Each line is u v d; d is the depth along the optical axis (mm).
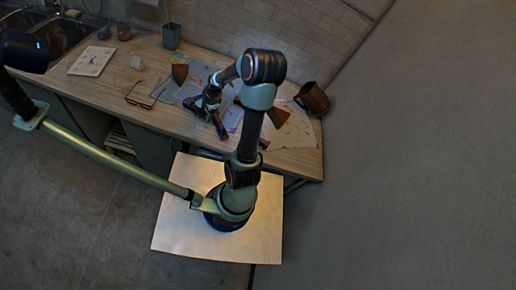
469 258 221
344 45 893
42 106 215
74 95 574
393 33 639
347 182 680
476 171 268
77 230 919
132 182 1271
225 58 1034
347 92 881
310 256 712
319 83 1124
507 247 165
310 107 978
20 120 185
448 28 389
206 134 737
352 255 515
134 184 1270
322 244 675
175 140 789
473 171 275
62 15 734
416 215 374
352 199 621
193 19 876
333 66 1009
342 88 940
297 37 905
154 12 843
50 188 944
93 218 1014
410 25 550
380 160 558
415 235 355
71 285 720
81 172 1119
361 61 830
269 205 737
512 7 203
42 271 660
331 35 863
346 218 612
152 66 808
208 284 1110
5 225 639
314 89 907
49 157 1034
